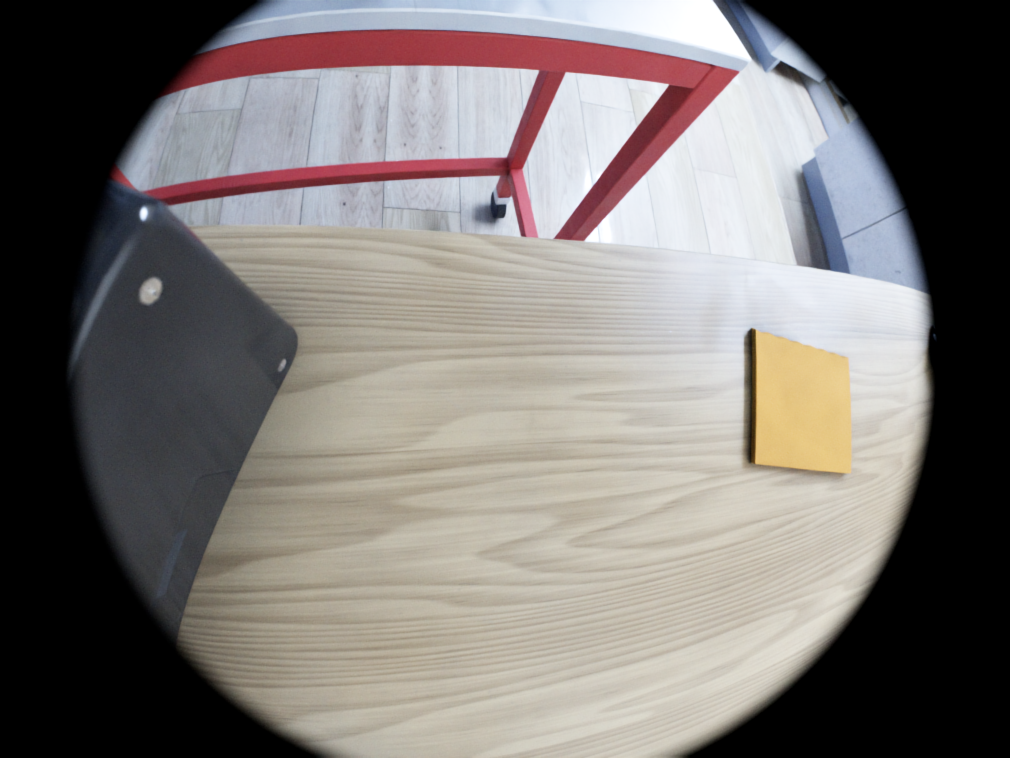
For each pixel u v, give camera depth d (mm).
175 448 85
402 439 152
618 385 178
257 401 125
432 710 135
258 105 924
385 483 147
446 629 142
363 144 972
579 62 276
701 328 195
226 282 81
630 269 191
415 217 967
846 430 205
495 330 169
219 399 99
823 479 199
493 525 154
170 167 841
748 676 167
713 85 313
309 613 132
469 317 167
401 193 971
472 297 169
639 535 167
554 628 152
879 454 216
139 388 65
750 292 209
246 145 898
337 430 147
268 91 937
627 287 189
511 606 149
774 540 184
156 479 81
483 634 145
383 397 153
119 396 60
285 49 214
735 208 1243
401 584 142
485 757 135
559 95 1154
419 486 150
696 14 278
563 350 175
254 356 110
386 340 157
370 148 974
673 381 185
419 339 161
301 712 123
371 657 134
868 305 237
